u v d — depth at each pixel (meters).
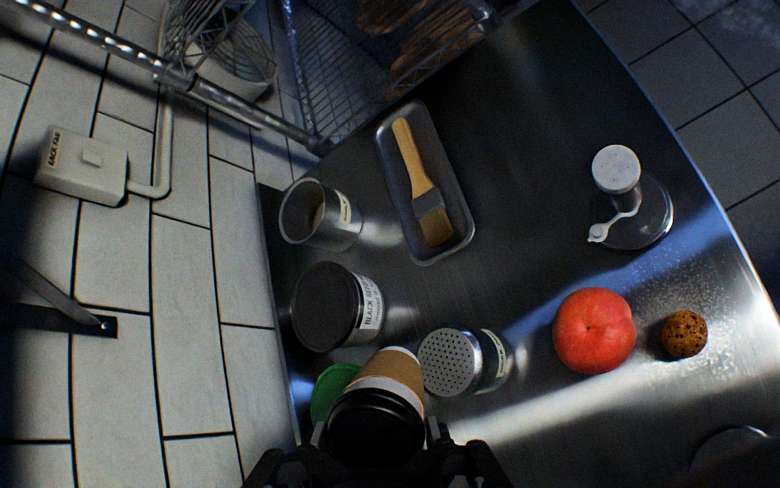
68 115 0.486
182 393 0.469
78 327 0.390
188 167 0.638
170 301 0.513
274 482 0.209
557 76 0.490
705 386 0.332
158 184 0.575
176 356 0.485
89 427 0.360
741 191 0.996
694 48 1.129
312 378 0.627
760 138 0.975
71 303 0.350
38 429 0.318
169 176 0.573
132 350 0.441
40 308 0.362
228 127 0.763
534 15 0.525
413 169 0.581
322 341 0.543
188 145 0.658
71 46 0.527
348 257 0.645
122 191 0.477
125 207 0.514
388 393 0.257
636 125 0.420
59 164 0.415
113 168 0.478
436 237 0.539
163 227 0.553
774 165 0.941
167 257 0.538
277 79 0.994
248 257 0.663
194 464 0.435
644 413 0.363
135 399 0.417
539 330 0.450
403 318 0.563
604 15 1.348
